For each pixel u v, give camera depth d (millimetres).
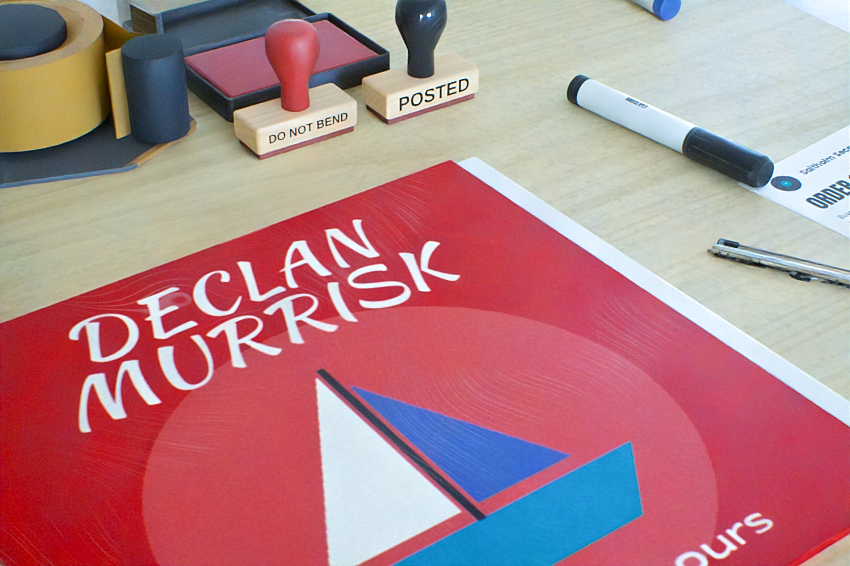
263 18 948
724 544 557
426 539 558
